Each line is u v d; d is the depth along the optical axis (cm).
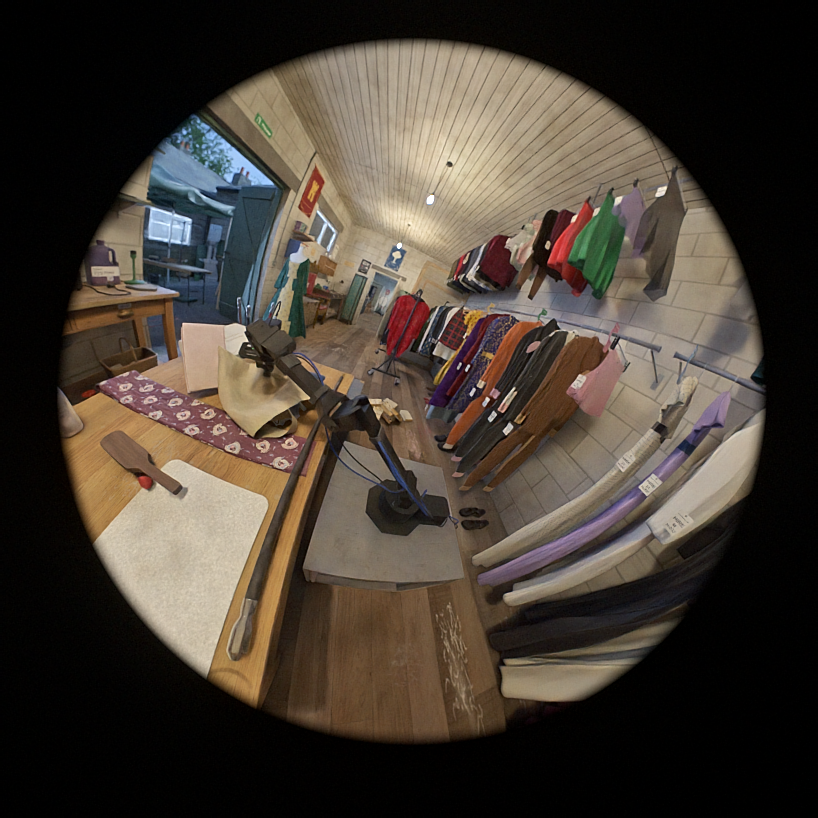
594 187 63.6
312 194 184.3
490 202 156.1
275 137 69.6
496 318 140.1
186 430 24.5
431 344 306.1
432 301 371.4
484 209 175.4
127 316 34.0
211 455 25.3
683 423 39.8
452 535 50.4
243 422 32.5
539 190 101.4
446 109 55.2
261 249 175.9
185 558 10.3
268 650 7.7
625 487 59.8
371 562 34.8
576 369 77.1
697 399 34.6
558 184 82.8
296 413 49.0
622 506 33.0
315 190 183.4
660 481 25.3
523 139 59.3
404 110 62.5
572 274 92.2
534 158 71.2
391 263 483.0
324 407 33.9
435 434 218.9
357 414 35.3
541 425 93.1
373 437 38.0
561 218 85.8
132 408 17.3
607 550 31.5
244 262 180.7
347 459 61.9
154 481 13.9
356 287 476.3
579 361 74.3
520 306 202.2
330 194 225.6
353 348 360.7
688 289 36.8
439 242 354.1
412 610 57.0
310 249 283.5
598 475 77.9
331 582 50.8
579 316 119.4
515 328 113.5
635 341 50.7
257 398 45.3
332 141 107.4
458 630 50.8
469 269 230.7
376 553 37.5
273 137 68.1
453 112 56.6
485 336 148.2
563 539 44.2
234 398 36.3
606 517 35.7
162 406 23.3
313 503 89.9
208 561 12.2
